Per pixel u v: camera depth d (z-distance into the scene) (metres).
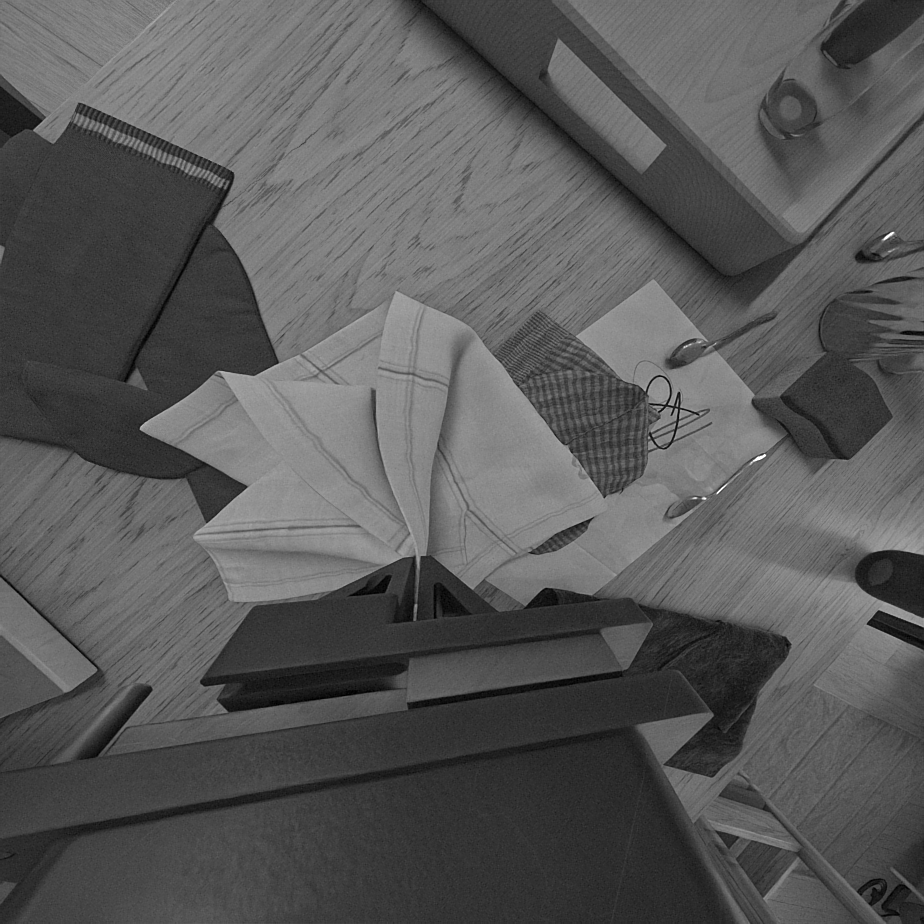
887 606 1.458
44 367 0.145
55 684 0.162
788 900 1.619
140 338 0.160
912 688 1.583
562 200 0.196
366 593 0.087
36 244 0.147
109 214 0.151
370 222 0.177
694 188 0.182
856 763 1.569
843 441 0.233
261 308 0.172
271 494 0.160
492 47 0.168
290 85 0.161
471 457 0.201
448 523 0.200
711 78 0.198
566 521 0.196
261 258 0.169
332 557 0.193
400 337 0.151
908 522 0.299
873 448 0.277
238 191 0.163
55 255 0.149
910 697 1.590
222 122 0.158
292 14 0.157
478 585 0.220
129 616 0.179
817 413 0.224
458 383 0.195
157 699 0.188
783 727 1.423
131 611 0.179
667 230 0.212
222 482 0.177
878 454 0.279
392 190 0.177
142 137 0.151
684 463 0.240
